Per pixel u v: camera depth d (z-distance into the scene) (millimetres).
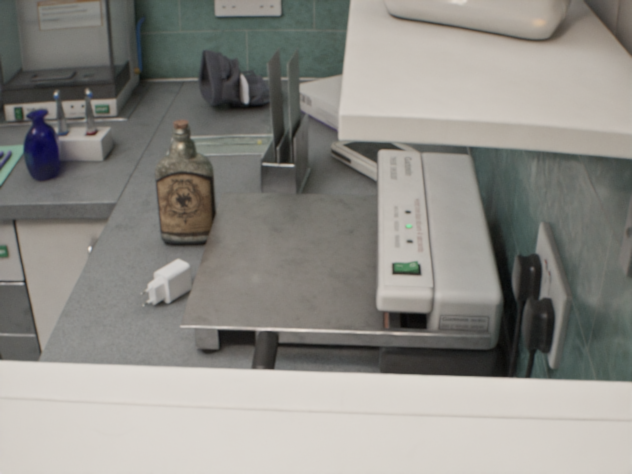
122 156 1599
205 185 1272
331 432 390
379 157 1297
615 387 416
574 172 789
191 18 1837
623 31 631
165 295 1204
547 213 915
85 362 1107
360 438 387
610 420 399
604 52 591
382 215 1150
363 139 483
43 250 1539
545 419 400
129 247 1332
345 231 1269
